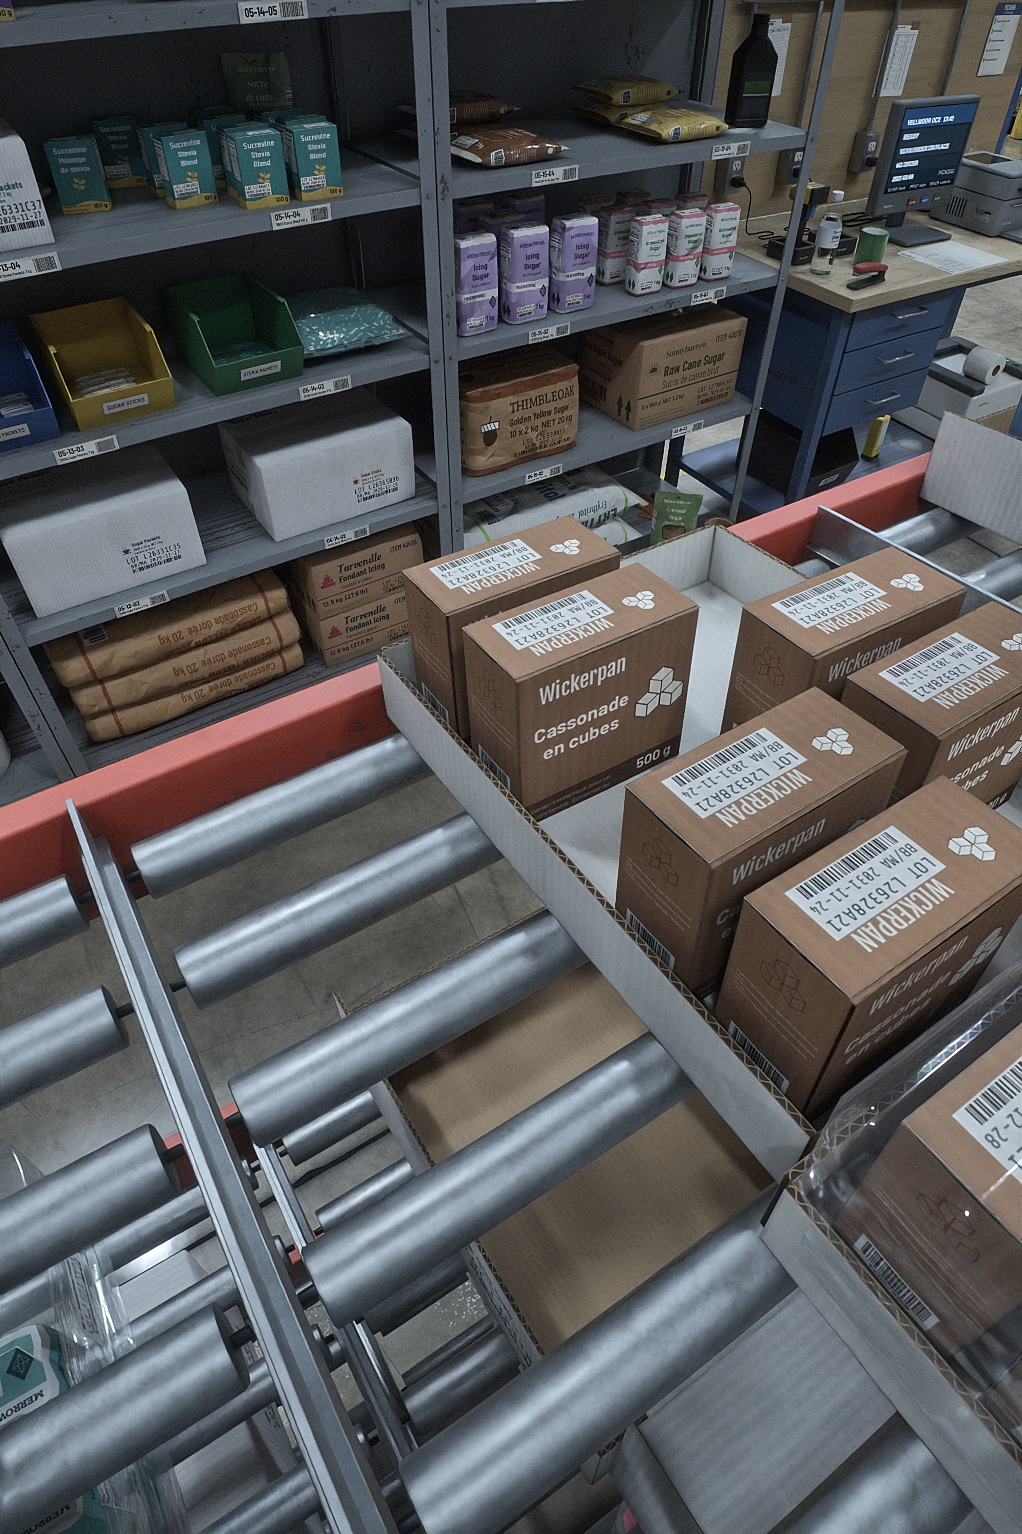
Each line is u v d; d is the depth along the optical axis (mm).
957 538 753
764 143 2095
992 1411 271
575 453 2445
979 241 2717
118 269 1952
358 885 465
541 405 2300
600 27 2175
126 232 1538
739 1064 334
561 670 423
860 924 305
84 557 1891
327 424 2131
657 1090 382
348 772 530
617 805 495
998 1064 265
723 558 637
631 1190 774
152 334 1714
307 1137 828
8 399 1801
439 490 2236
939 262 2556
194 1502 790
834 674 435
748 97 2114
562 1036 887
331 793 524
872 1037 326
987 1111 255
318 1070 390
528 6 2053
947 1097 258
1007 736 420
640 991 388
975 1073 264
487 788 455
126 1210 357
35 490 1918
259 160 1582
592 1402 296
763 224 2788
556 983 932
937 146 2564
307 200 1671
